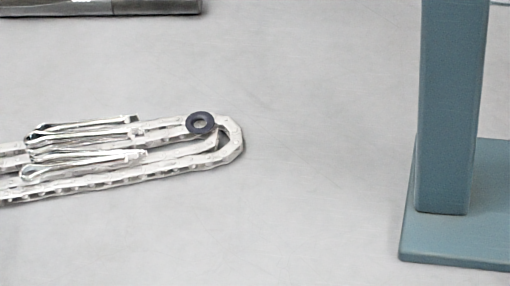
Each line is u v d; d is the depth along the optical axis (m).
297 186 0.478
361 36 0.539
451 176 0.428
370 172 0.480
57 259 0.462
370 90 0.514
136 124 0.503
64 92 0.531
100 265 0.458
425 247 0.440
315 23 0.549
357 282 0.441
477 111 0.397
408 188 0.463
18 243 0.470
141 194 0.483
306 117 0.506
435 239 0.443
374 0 0.557
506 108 0.498
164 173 0.488
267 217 0.468
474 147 0.414
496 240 0.439
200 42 0.546
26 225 0.476
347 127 0.499
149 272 0.454
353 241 0.455
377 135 0.494
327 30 0.544
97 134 0.481
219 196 0.478
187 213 0.473
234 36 0.547
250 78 0.526
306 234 0.460
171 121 0.502
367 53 0.531
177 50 0.544
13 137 0.513
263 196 0.476
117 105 0.522
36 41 0.559
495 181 0.460
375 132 0.496
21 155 0.496
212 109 0.514
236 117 0.509
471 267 0.439
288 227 0.463
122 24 0.561
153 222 0.472
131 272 0.454
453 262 0.438
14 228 0.476
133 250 0.462
